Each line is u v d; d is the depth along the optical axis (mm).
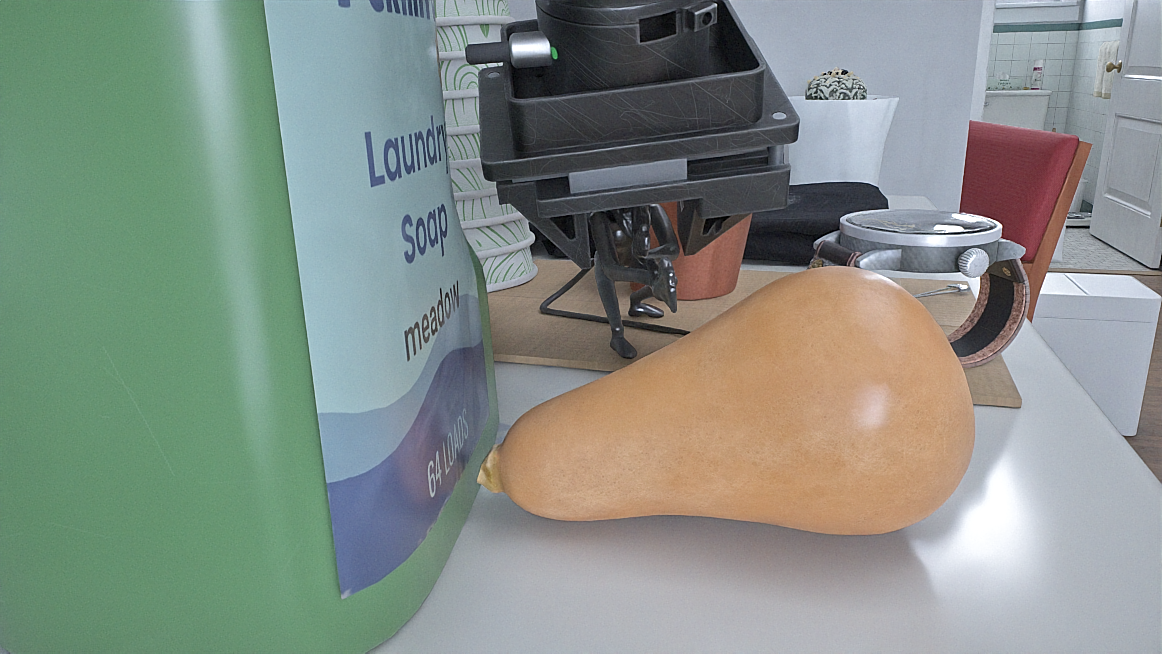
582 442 211
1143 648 176
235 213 145
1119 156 4642
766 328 199
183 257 146
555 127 277
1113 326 2324
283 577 164
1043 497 236
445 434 204
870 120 646
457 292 218
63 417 157
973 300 411
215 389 153
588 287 449
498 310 410
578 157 281
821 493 192
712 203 298
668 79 274
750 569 205
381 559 174
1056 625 183
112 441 157
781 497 197
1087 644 177
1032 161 1684
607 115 276
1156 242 4147
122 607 167
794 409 190
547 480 213
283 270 150
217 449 156
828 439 187
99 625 168
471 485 231
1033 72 5956
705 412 200
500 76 324
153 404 154
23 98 141
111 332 151
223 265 147
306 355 156
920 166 778
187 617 166
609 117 276
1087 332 2345
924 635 181
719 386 200
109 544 163
